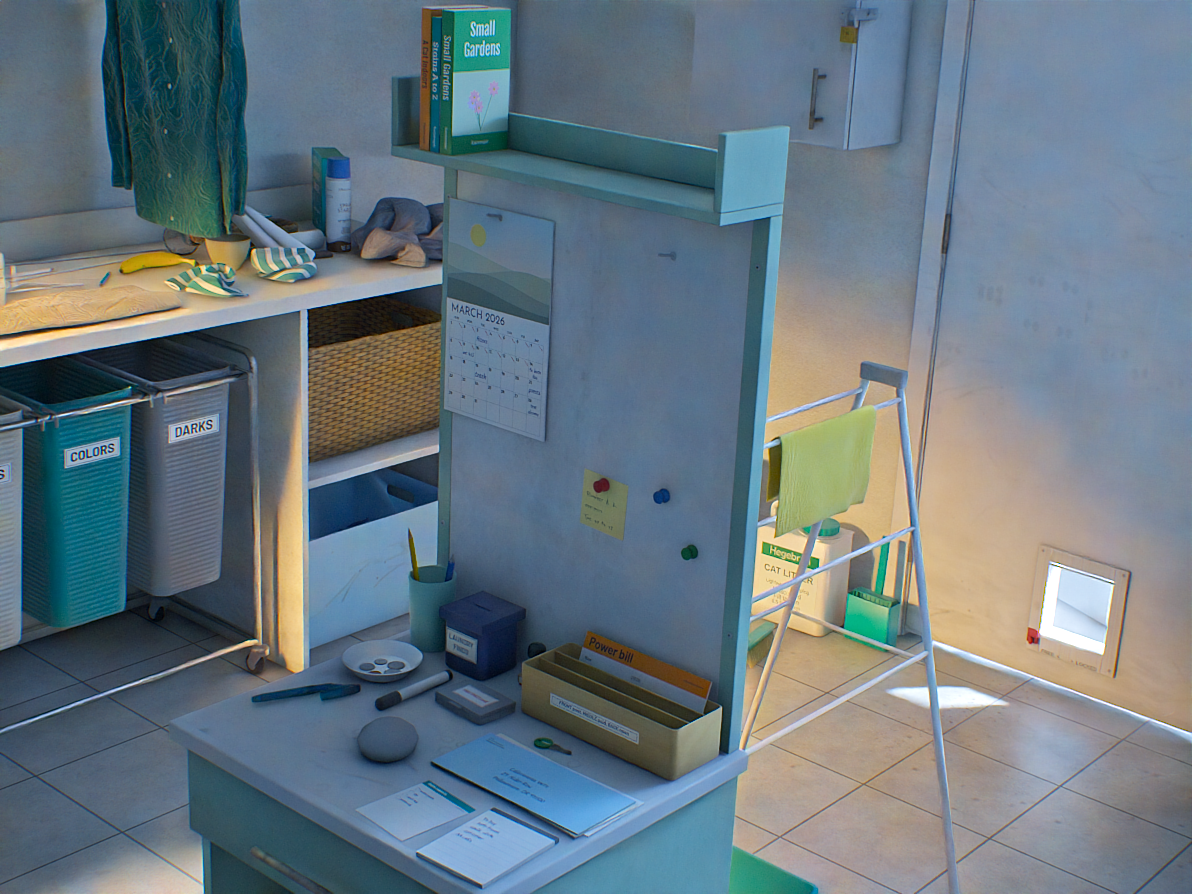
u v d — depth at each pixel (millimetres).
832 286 4396
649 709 2183
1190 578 3929
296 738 2196
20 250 3883
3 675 3995
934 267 4177
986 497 4232
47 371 3861
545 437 2315
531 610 2403
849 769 3790
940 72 4059
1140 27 3740
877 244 4283
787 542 4423
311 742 2189
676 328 2127
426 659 2432
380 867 2016
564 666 2314
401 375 4192
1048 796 3725
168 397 3729
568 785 2110
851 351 4399
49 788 3534
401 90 2227
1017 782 3776
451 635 2385
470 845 1970
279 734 2204
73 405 3552
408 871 1956
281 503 3984
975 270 4123
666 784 2137
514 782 2110
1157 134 3764
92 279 3768
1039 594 4182
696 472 2155
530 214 2248
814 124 4046
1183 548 3924
